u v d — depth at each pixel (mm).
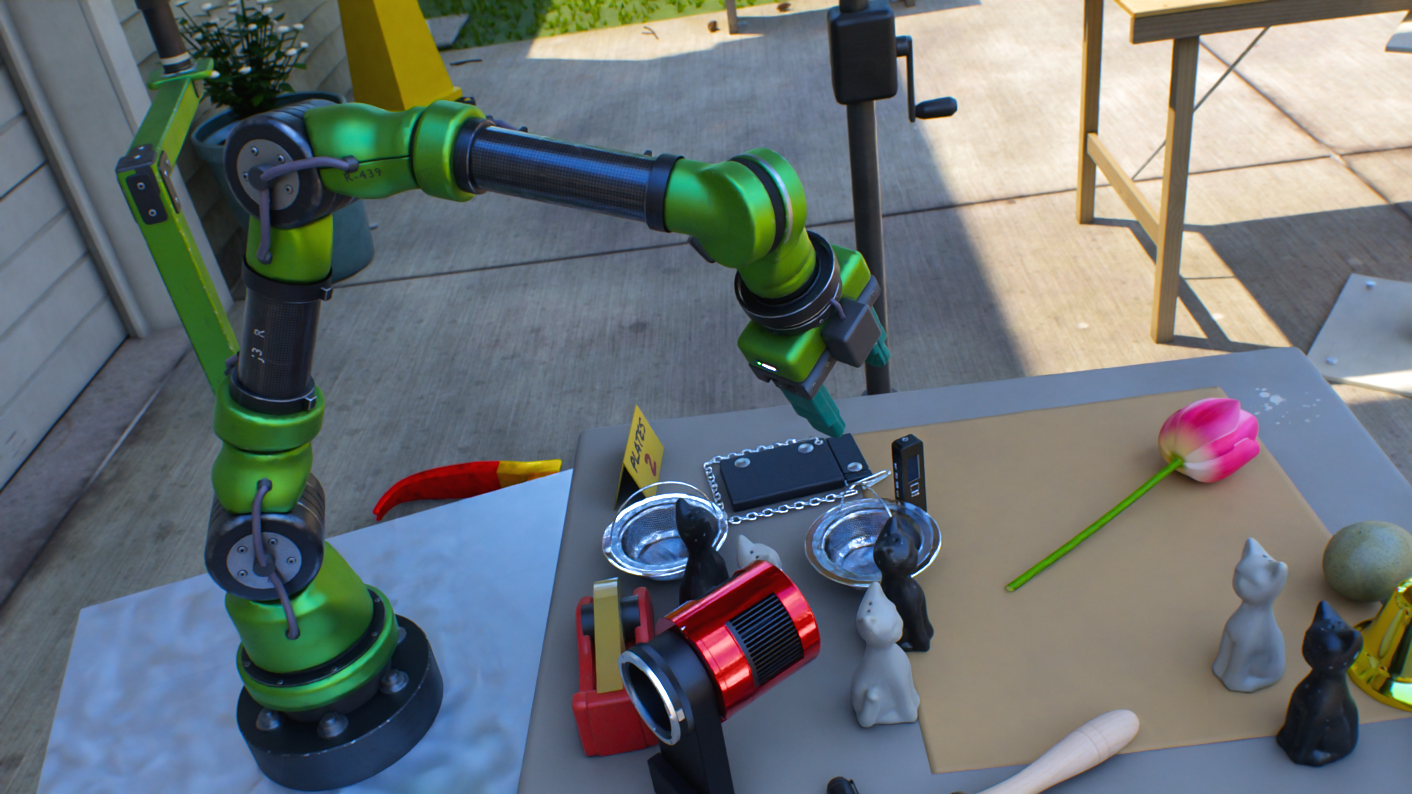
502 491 1309
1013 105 3861
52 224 3076
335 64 4601
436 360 2993
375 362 3032
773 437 1181
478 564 1206
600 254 3399
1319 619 743
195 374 3124
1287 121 3432
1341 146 3242
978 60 4283
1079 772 785
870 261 1747
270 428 852
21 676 2200
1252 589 789
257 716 1008
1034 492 1048
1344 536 870
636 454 1119
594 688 890
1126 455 1073
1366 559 851
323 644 949
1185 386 1149
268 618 926
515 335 3044
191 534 2505
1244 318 2592
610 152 709
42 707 2120
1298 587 908
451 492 2452
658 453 1173
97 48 2943
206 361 1065
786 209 681
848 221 3330
